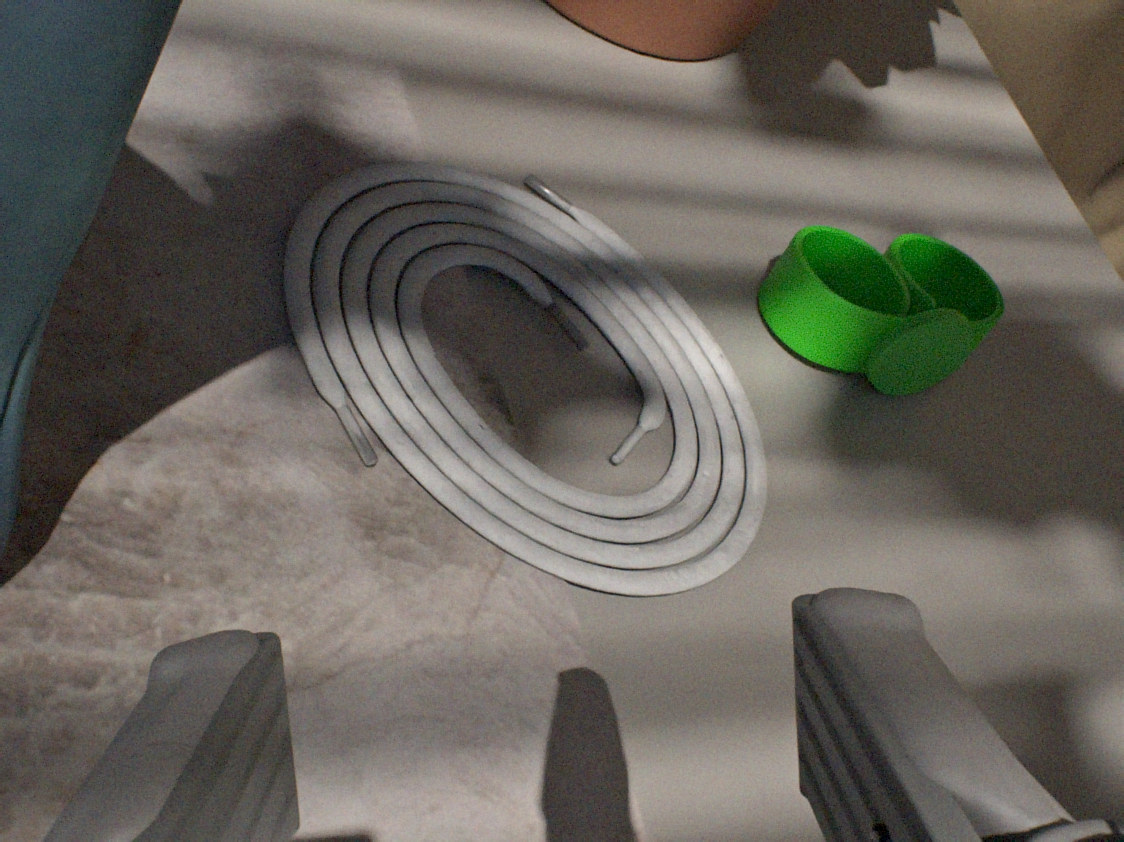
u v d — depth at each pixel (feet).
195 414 1.046
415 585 1.043
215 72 1.262
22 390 0.755
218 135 1.219
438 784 0.960
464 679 1.015
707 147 1.547
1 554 0.864
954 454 1.426
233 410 1.062
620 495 1.198
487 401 1.178
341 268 1.193
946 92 1.843
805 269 1.358
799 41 1.758
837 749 0.489
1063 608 1.361
